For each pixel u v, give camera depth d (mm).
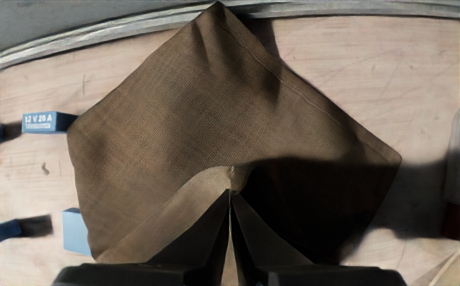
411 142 165
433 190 163
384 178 158
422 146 164
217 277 90
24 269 177
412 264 163
